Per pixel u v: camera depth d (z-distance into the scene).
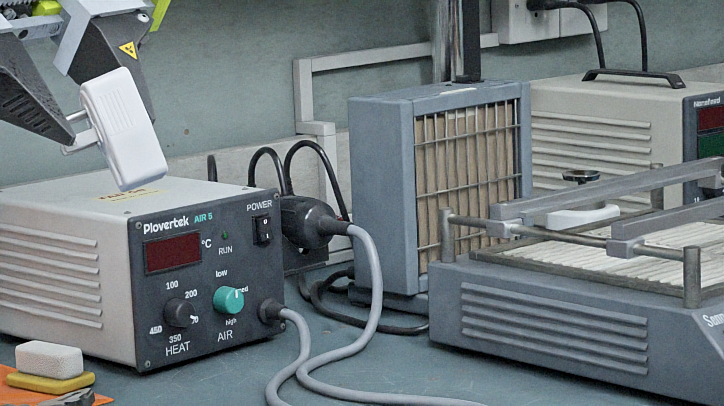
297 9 1.813
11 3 0.881
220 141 1.762
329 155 1.805
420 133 1.509
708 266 1.334
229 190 1.453
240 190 1.451
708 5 2.288
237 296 1.404
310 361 1.376
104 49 0.887
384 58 1.888
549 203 1.378
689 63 2.273
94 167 1.662
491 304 1.358
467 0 1.869
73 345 1.423
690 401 1.233
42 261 1.432
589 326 1.288
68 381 1.339
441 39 1.764
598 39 1.961
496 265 1.386
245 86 1.777
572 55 2.115
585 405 1.264
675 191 1.695
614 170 1.748
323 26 1.839
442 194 1.536
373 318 1.422
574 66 2.119
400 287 1.514
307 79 1.817
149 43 1.691
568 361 1.311
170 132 1.719
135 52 0.892
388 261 1.519
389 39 1.906
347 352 1.408
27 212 1.439
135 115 0.843
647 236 1.447
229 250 1.417
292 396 1.314
